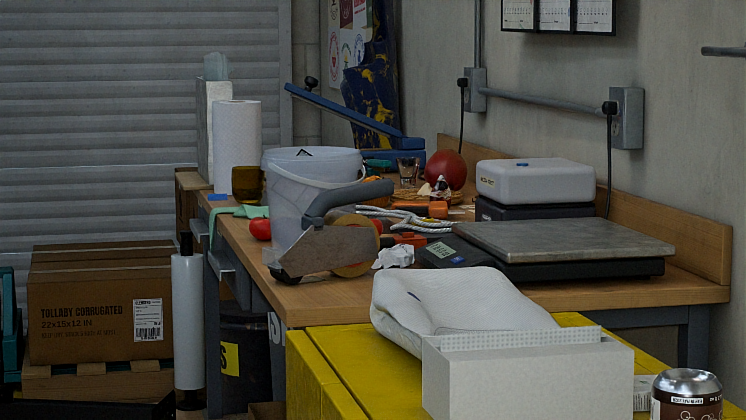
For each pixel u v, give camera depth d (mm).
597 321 2228
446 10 3870
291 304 2111
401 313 1747
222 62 5739
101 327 4747
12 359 4818
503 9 3155
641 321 2245
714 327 2303
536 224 2495
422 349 1583
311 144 5913
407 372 1746
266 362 4421
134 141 5690
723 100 2240
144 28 5646
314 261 2272
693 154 2357
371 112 4366
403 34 4381
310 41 5848
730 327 2246
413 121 4295
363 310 2105
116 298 4742
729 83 2218
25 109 5573
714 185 2283
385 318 1900
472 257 2276
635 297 2204
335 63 5480
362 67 4364
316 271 2276
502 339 1556
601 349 1518
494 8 3431
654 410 1256
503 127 3396
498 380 1482
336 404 1620
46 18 5549
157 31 5658
